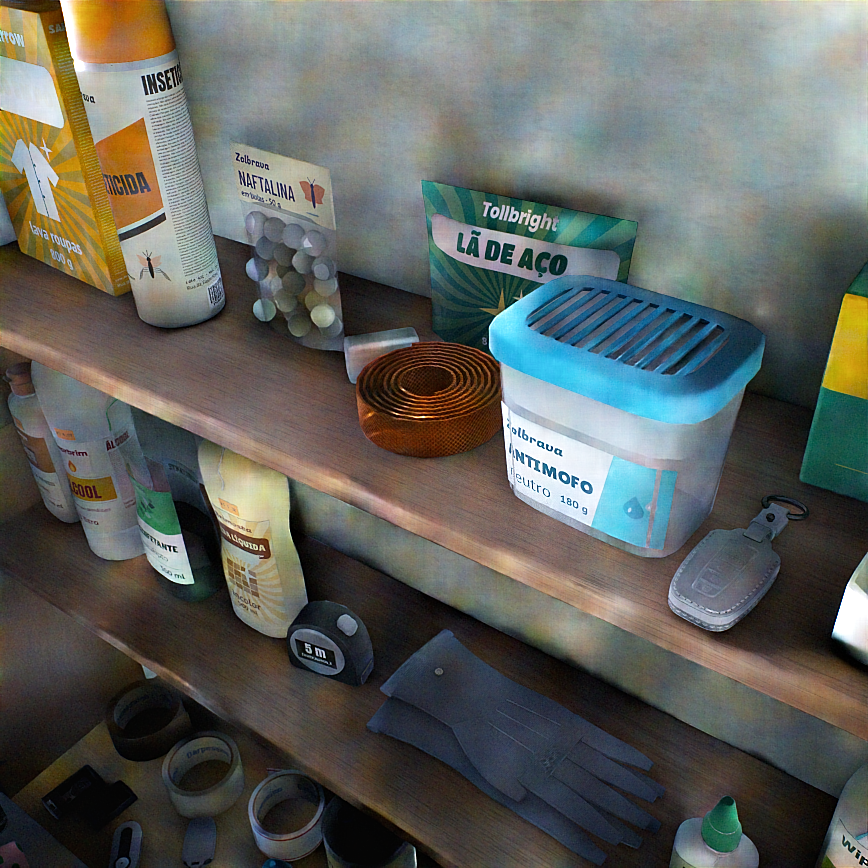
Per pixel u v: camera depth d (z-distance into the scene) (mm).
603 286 468
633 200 563
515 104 579
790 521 473
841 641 400
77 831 1144
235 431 562
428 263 689
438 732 759
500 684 785
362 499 515
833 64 462
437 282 620
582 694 793
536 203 552
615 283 470
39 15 600
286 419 568
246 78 706
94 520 921
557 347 419
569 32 535
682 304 449
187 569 871
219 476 760
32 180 718
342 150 684
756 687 407
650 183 551
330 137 685
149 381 612
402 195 671
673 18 496
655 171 546
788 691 397
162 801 1173
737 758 736
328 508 937
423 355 575
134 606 901
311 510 958
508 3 548
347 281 725
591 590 441
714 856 574
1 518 1126
